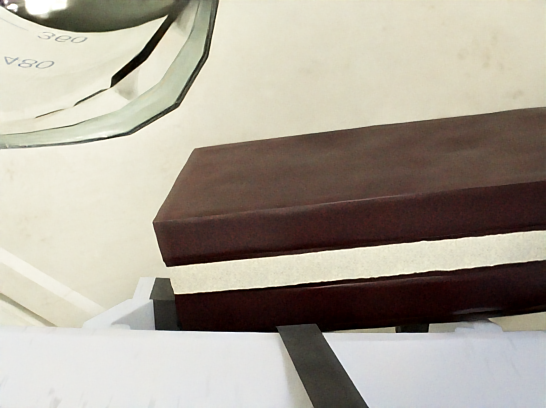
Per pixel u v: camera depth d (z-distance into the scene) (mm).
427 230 206
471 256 208
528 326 276
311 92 249
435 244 208
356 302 219
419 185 205
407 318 220
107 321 220
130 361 188
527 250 205
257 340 197
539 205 198
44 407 170
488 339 197
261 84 250
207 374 184
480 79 239
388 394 177
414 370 185
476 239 206
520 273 208
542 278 208
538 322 275
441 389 178
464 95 242
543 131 222
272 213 210
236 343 196
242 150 251
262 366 187
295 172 227
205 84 252
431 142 230
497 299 213
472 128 233
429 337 199
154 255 284
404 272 213
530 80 236
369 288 217
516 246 205
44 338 196
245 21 241
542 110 235
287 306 223
